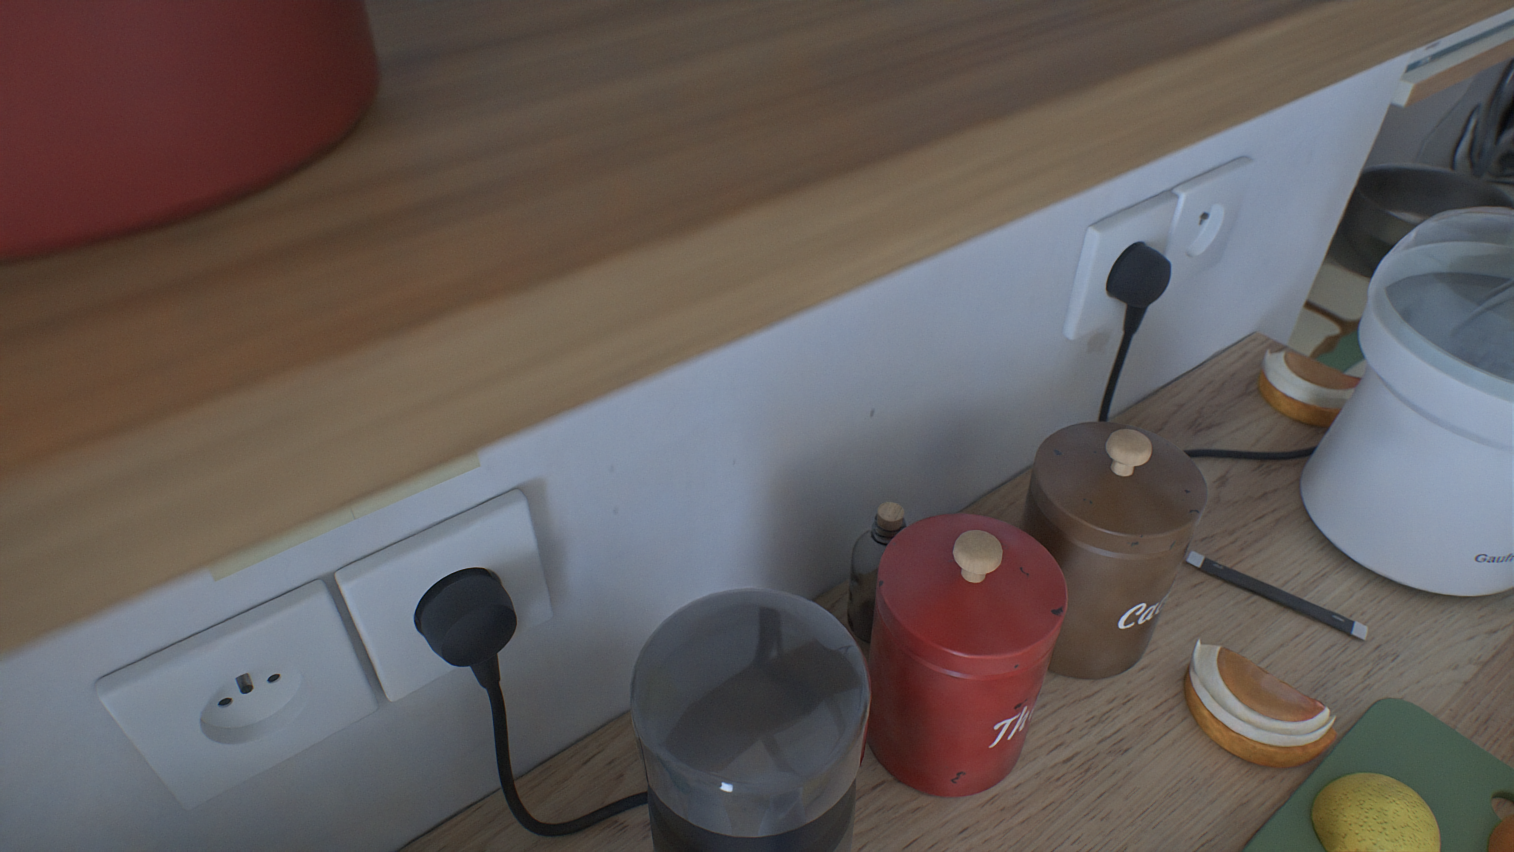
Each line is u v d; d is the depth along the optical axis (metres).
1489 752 0.559
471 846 0.515
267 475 0.122
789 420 0.528
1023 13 0.218
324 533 0.383
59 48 0.123
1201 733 0.568
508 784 0.488
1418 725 0.563
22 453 0.107
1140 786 0.542
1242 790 0.541
